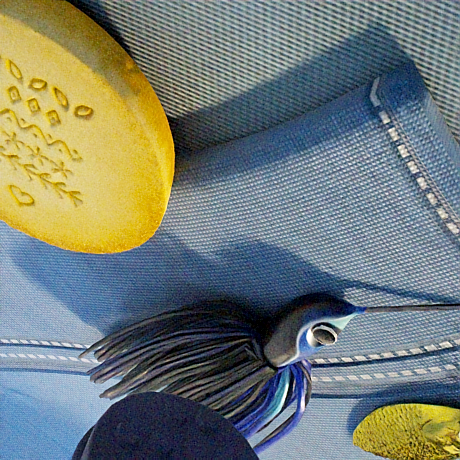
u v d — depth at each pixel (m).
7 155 0.240
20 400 0.355
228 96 0.221
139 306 0.284
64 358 0.322
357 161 0.215
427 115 0.199
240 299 0.264
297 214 0.233
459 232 0.218
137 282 0.275
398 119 0.202
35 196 0.246
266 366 0.261
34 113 0.226
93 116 0.219
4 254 0.290
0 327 0.323
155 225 0.237
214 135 0.231
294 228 0.237
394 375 0.263
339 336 0.260
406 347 0.252
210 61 0.216
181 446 0.143
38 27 0.209
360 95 0.204
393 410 0.270
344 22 0.196
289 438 0.306
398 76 0.197
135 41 0.220
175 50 0.217
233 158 0.228
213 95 0.222
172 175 0.233
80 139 0.225
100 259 0.274
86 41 0.211
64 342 0.315
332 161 0.217
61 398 0.342
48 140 0.229
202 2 0.205
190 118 0.230
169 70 0.222
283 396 0.269
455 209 0.214
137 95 0.216
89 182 0.234
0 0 0.210
